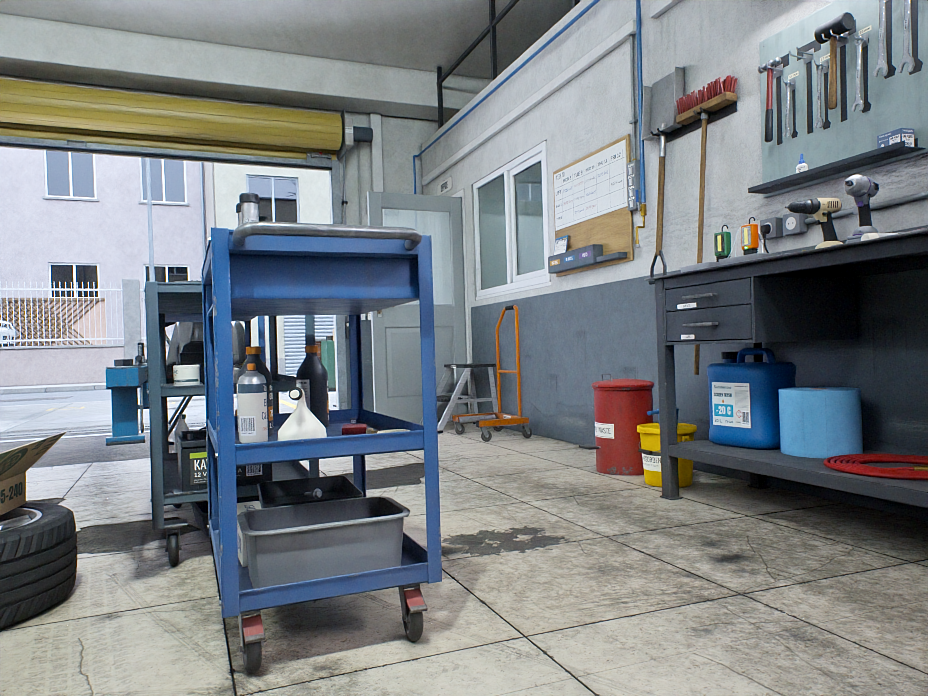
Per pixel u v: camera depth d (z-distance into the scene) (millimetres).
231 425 1372
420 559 1651
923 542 2181
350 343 2166
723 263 2559
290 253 1427
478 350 6008
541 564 2051
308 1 5765
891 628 1548
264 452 1398
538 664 1410
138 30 5908
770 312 2432
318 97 6580
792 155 2886
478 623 1627
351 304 1678
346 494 2010
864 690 1281
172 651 1537
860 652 1434
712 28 3318
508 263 5430
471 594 1819
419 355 6087
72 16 5681
